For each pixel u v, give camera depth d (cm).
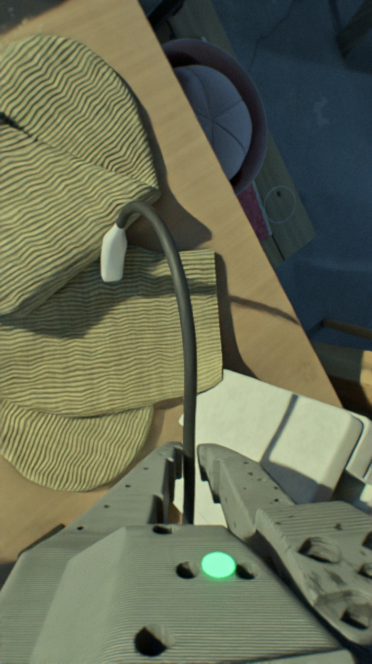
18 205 16.6
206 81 58.3
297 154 134.5
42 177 17.2
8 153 16.7
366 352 35.4
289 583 6.0
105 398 19.9
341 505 7.6
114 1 19.0
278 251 78.4
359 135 145.4
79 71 18.3
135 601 5.2
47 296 17.5
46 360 18.5
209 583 5.5
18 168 16.8
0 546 19.1
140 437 21.2
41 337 18.3
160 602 5.2
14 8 17.3
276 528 6.7
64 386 19.0
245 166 68.5
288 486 14.6
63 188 17.5
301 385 26.2
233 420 18.9
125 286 20.1
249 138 63.5
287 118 131.5
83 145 18.6
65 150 18.3
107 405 20.0
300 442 15.2
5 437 18.4
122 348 20.1
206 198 22.0
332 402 27.5
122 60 19.5
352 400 35.0
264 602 5.2
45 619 5.9
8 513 19.2
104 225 18.1
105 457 20.5
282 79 129.3
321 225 141.7
